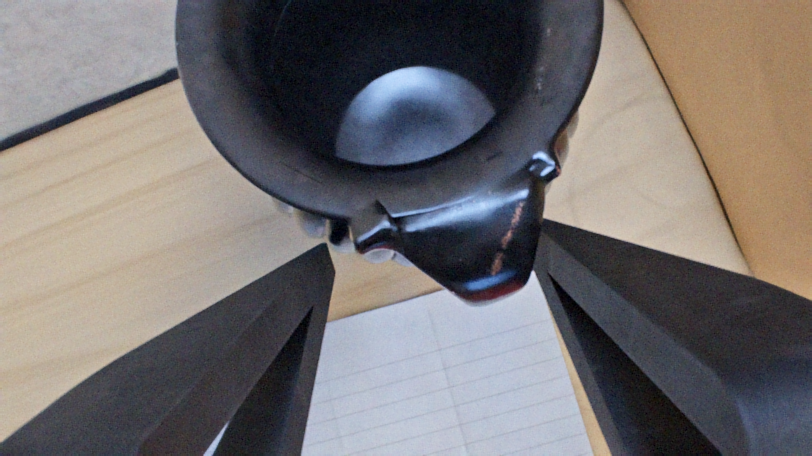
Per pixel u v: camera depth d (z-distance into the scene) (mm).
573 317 100
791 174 136
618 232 179
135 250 192
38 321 192
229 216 191
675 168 180
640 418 85
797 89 124
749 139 147
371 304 182
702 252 176
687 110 171
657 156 181
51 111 209
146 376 69
